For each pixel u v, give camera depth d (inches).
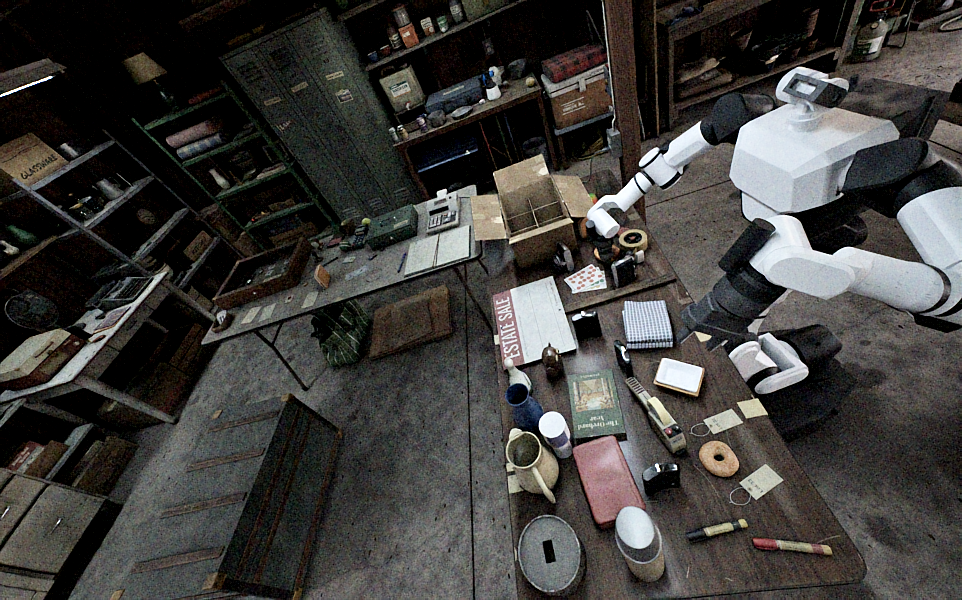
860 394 65.46
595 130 146.30
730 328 28.63
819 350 59.60
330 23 117.16
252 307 95.09
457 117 128.95
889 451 59.52
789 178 34.26
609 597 36.00
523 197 77.16
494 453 79.40
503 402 53.52
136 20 129.34
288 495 75.64
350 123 134.03
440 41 136.08
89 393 125.84
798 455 62.47
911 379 64.78
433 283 125.00
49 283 124.77
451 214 89.93
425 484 79.85
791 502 36.35
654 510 39.27
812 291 23.35
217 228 163.97
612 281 61.75
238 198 172.11
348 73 123.43
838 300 77.26
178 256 149.64
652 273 60.11
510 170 76.80
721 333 29.02
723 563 35.04
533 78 125.72
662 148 49.63
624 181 79.79
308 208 169.40
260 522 68.80
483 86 139.26
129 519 100.82
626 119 69.72
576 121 132.57
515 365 55.96
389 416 94.78
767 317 79.57
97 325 116.45
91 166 145.96
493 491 74.30
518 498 44.36
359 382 106.07
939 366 64.85
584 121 132.41
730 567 34.74
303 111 130.35
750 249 24.64
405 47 131.05
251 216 166.67
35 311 109.91
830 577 32.59
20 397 102.21
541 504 43.12
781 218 25.29
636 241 63.51
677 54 146.05
